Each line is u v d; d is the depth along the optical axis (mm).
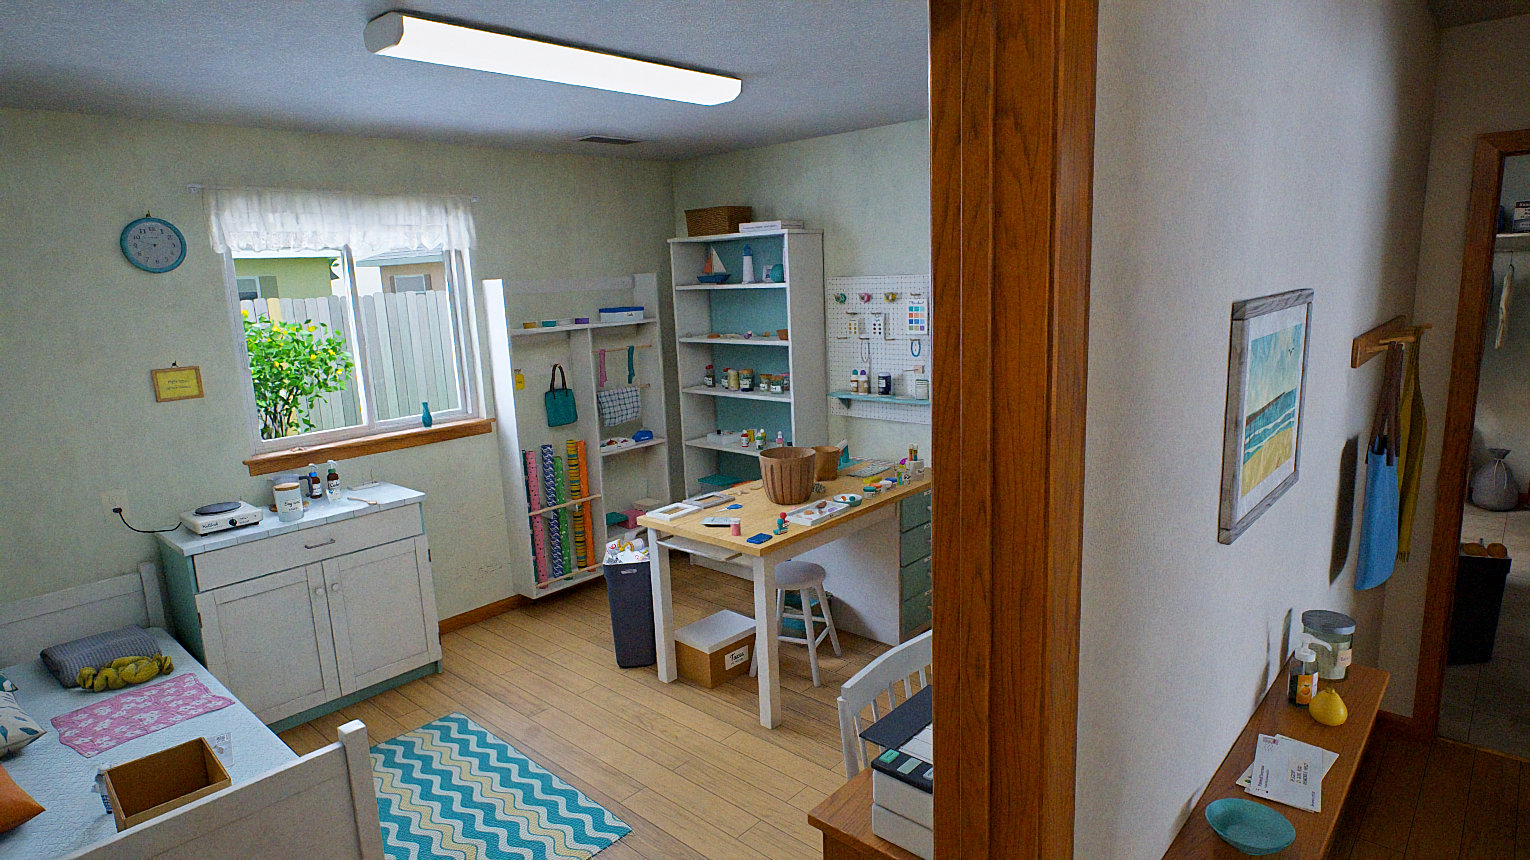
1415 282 2842
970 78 765
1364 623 2713
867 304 4360
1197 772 1324
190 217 3386
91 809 2152
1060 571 822
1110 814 1032
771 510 3630
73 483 3194
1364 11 1729
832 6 2209
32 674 2943
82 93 2805
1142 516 1013
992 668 867
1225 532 1269
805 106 3564
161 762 2089
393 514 3675
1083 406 812
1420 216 2767
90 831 2063
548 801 2925
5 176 2972
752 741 3250
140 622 3340
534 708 3570
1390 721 3121
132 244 3237
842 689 1843
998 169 773
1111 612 966
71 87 2719
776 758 3130
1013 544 827
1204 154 1054
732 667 3747
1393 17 1998
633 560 3799
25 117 2996
